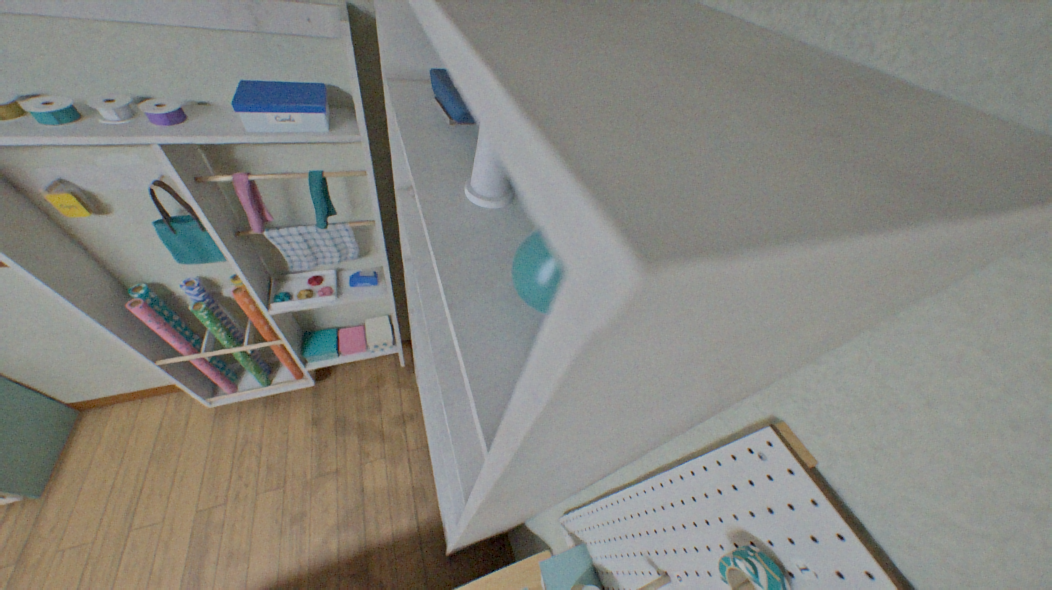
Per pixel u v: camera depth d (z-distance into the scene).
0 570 1.330
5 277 1.129
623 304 0.063
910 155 0.116
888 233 0.078
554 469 0.303
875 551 0.273
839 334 0.222
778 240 0.069
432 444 1.450
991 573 0.218
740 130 0.108
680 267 0.059
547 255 0.327
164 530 1.474
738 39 0.221
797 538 0.309
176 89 0.901
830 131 0.121
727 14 0.299
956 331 0.217
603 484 0.672
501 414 0.309
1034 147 0.149
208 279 1.377
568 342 0.106
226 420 1.788
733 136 0.104
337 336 1.819
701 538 0.420
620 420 0.214
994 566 0.216
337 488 1.664
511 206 0.523
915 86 0.203
